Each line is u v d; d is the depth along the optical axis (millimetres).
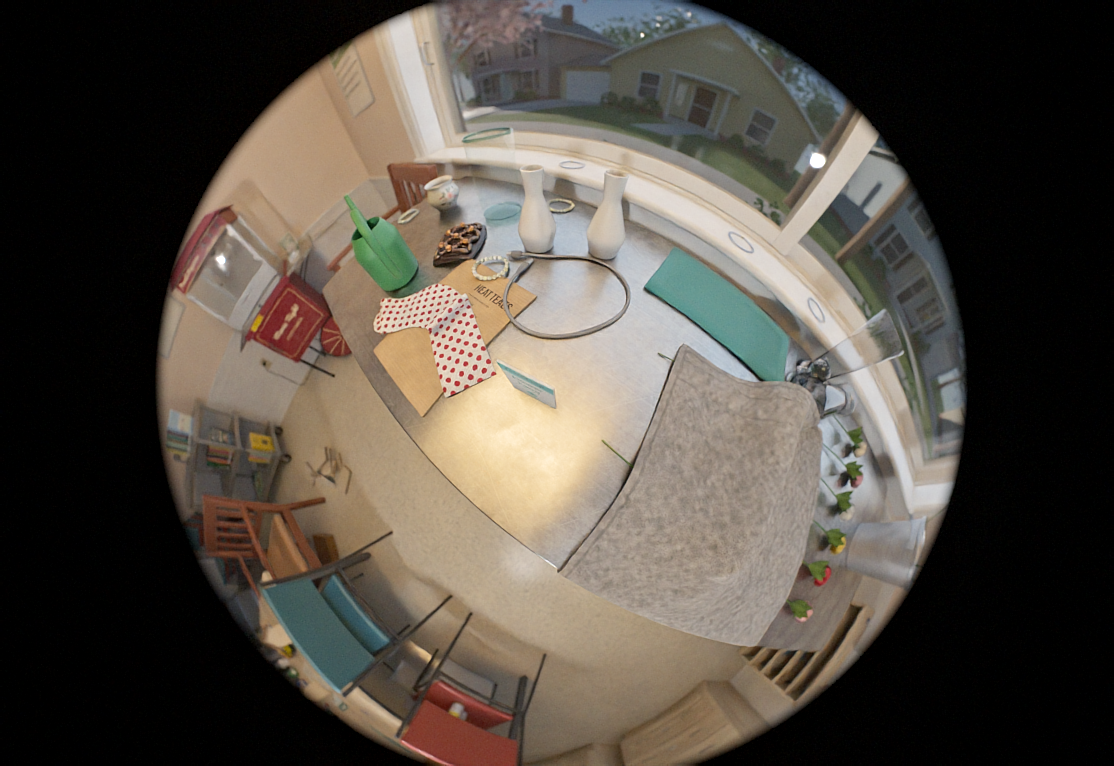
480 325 304
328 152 419
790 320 306
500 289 324
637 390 279
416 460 1048
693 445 247
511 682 582
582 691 555
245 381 635
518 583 859
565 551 220
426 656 605
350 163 607
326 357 1252
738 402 249
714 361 293
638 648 688
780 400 205
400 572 826
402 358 289
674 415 260
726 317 308
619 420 268
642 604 179
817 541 185
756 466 199
